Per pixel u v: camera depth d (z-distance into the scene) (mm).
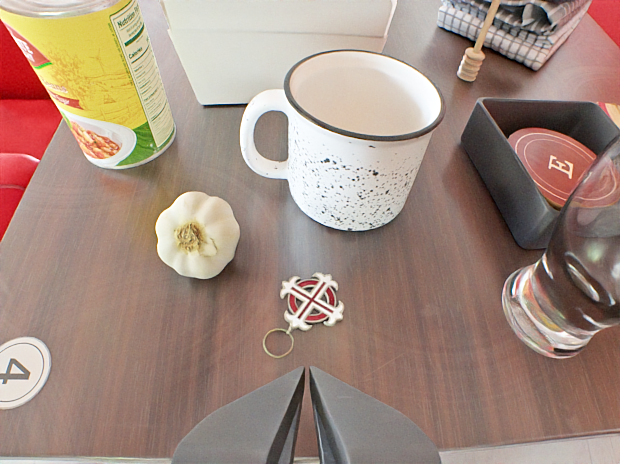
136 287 206
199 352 191
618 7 1113
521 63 369
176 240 190
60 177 242
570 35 418
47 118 570
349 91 222
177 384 182
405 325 207
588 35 422
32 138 546
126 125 222
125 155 240
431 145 283
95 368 182
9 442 162
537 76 359
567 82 359
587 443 266
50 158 251
